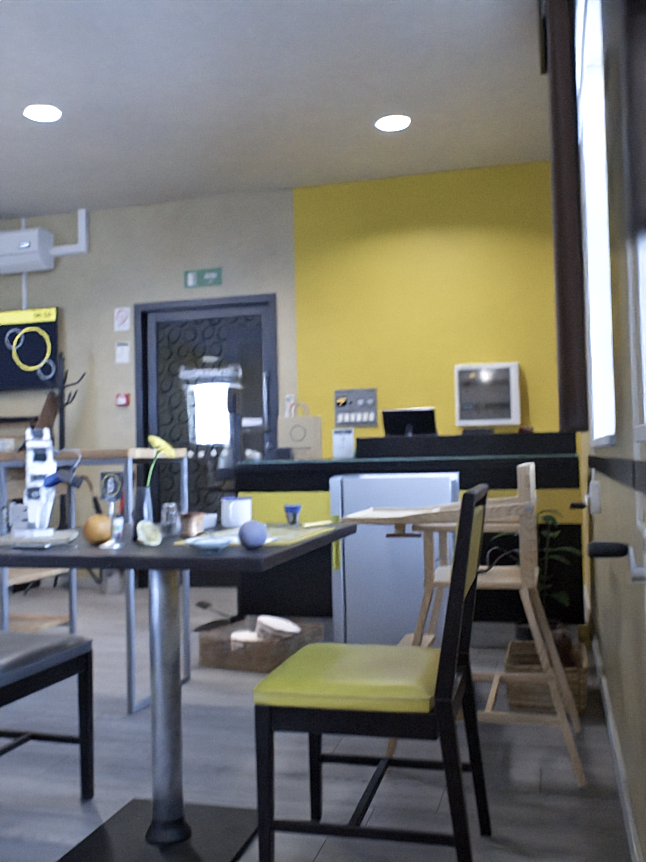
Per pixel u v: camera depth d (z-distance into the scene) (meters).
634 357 1.604
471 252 5.724
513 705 3.084
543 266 5.598
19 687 2.096
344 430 4.355
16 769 2.624
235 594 5.902
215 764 2.627
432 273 5.789
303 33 3.857
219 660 3.846
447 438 4.149
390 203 5.878
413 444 4.192
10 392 6.630
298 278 6.039
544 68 3.754
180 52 4.010
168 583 2.084
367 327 5.898
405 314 5.830
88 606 5.553
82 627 4.852
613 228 2.087
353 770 2.549
